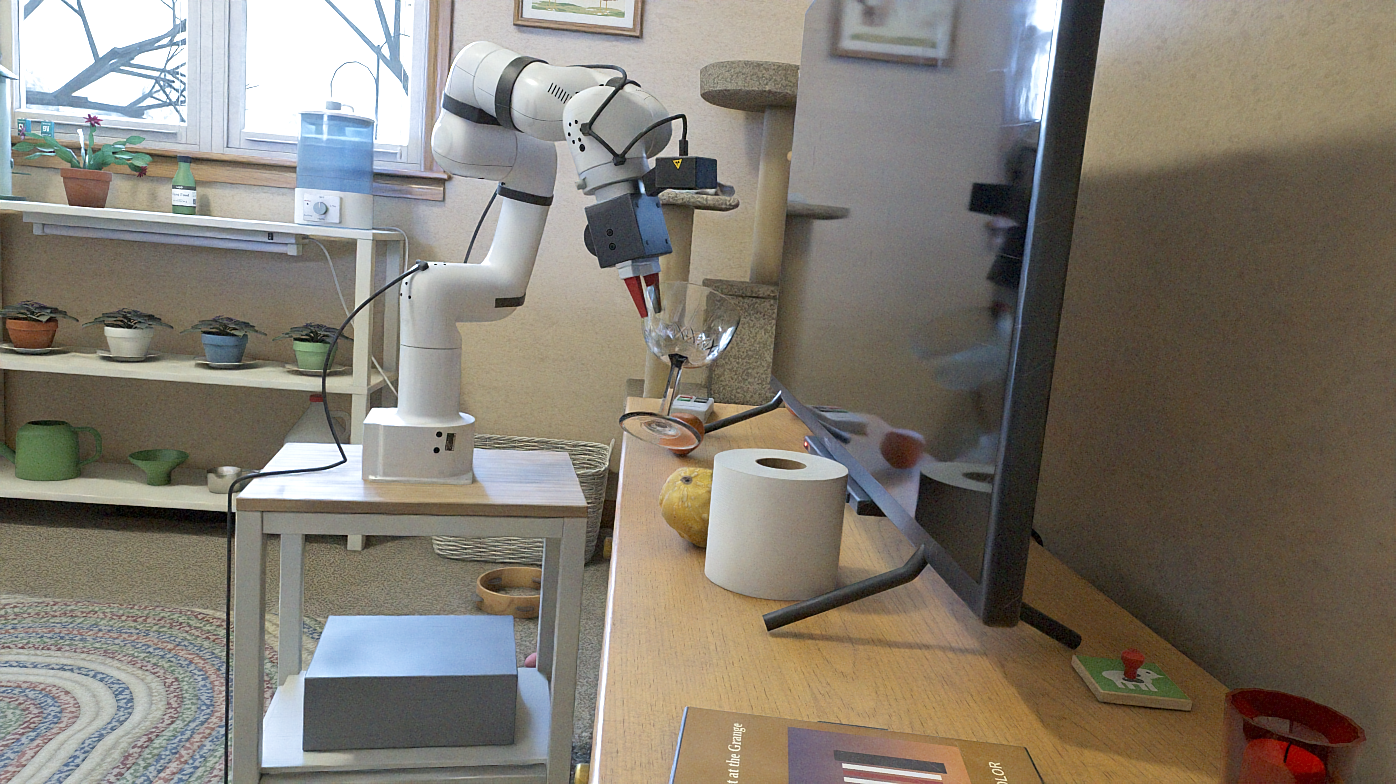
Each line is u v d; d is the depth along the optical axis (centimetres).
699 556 85.4
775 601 75.9
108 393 269.2
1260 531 73.4
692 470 87.0
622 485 107.9
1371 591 62.2
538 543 243.0
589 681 183.3
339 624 139.3
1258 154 77.0
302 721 131.4
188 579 216.7
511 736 129.5
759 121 267.1
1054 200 53.5
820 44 128.2
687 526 85.2
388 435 123.7
